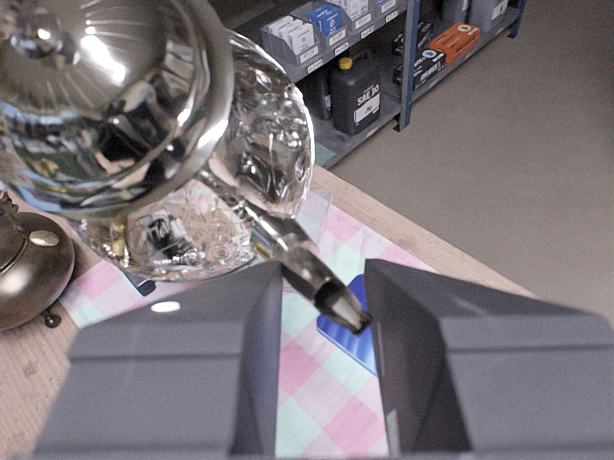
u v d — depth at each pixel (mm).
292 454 368
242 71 178
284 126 186
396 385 102
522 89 2125
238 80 173
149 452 51
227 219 178
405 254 482
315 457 364
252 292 92
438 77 2030
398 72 1962
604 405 58
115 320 70
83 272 513
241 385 65
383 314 118
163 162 131
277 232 184
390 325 108
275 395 118
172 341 64
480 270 461
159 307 78
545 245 1557
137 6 118
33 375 437
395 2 1553
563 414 57
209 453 51
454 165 1850
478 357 64
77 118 114
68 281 459
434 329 69
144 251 182
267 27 1414
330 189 557
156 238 176
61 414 58
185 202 164
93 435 56
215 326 66
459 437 60
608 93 2042
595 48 2278
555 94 2076
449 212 1694
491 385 61
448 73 2082
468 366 63
